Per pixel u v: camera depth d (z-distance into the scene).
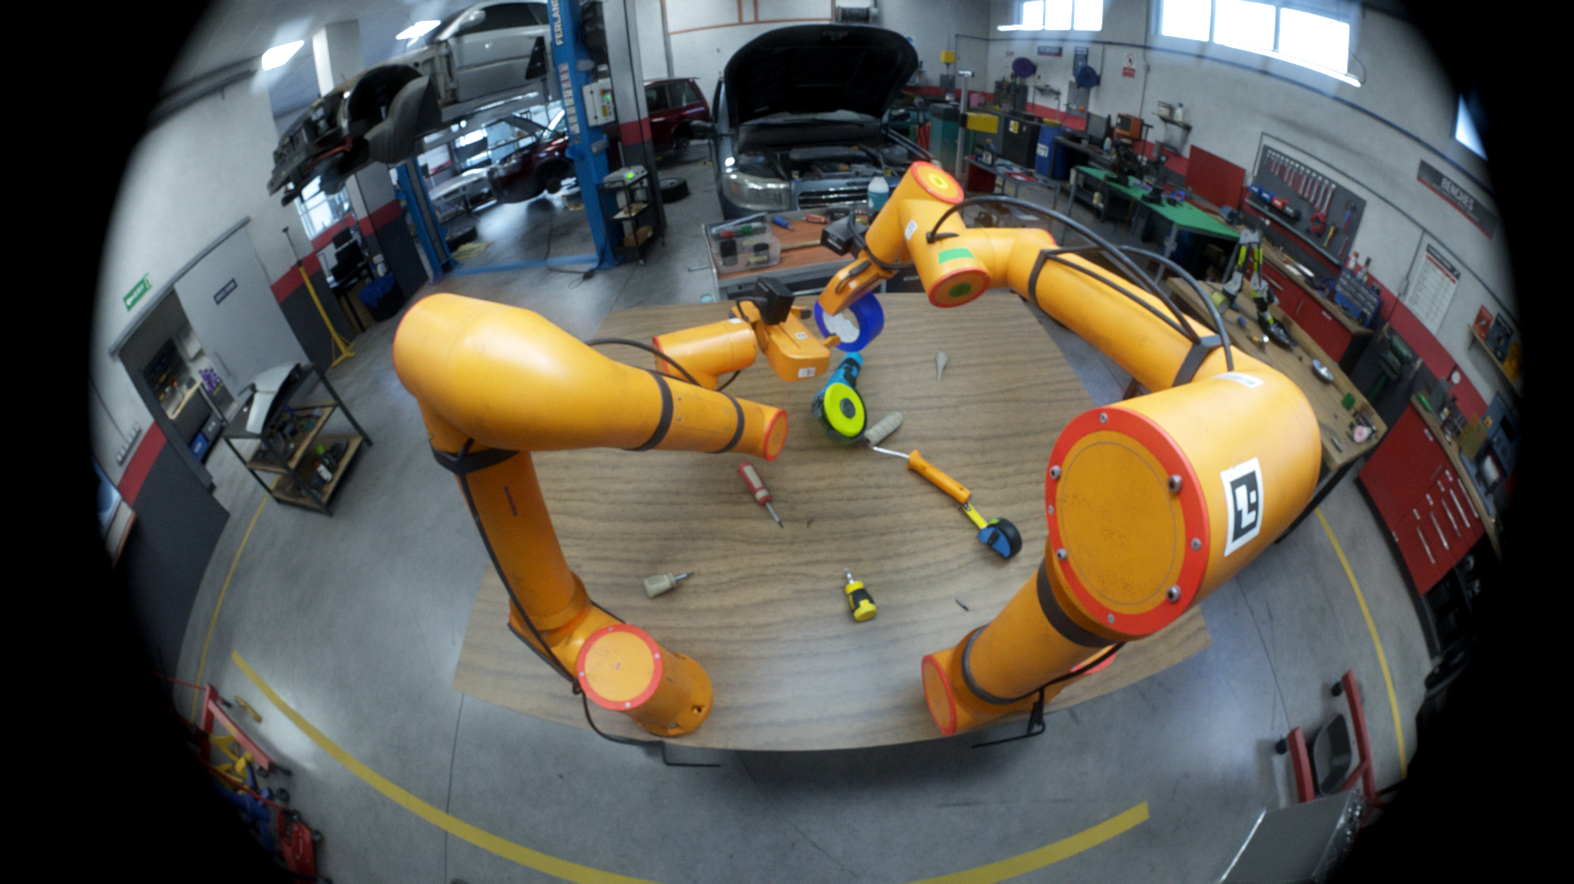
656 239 3.981
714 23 7.061
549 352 0.276
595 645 0.452
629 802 0.931
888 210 0.550
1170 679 1.068
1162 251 3.857
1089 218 4.859
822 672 0.610
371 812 0.523
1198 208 3.019
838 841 0.859
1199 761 0.760
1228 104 2.465
